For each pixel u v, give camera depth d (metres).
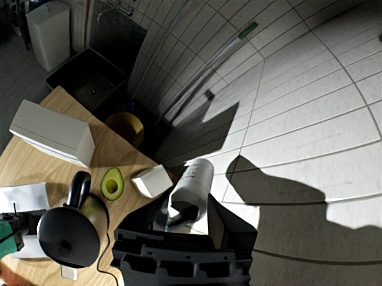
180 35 0.683
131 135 1.305
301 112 0.244
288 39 0.488
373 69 0.123
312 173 0.163
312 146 0.186
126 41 0.812
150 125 1.309
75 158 0.226
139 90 1.207
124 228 0.075
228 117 0.518
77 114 0.380
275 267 0.121
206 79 0.871
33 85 0.803
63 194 0.310
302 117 0.235
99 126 0.417
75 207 0.184
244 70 0.721
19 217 0.174
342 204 0.107
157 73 0.978
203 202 0.157
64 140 0.204
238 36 0.557
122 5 0.583
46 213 0.150
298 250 0.116
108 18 0.673
